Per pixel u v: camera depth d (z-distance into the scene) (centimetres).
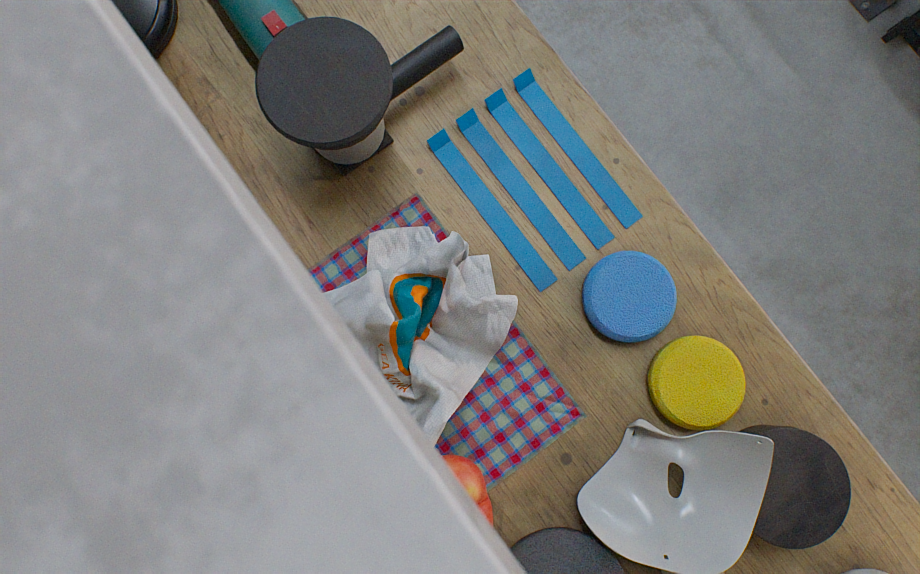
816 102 152.5
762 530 50.2
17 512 10.1
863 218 149.2
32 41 11.0
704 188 150.0
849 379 144.8
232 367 10.4
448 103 58.7
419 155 58.2
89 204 10.7
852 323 146.3
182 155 10.8
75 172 10.7
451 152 58.1
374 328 48.5
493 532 11.5
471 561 10.0
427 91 58.9
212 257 10.6
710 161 150.8
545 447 55.0
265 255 10.6
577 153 58.1
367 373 10.6
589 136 58.4
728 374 53.7
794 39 154.4
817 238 148.6
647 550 50.4
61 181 10.7
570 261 56.9
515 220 57.5
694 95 152.7
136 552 10.0
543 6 155.3
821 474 50.7
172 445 10.2
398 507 10.1
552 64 59.2
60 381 10.3
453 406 46.4
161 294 10.5
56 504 10.1
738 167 150.6
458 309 50.5
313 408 10.3
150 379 10.3
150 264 10.6
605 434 55.2
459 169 57.9
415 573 10.0
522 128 58.3
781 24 154.8
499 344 53.2
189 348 10.4
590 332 56.3
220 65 59.2
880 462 55.0
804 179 150.3
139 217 10.7
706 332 56.3
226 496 10.1
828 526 50.2
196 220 10.7
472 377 54.2
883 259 148.1
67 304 10.5
